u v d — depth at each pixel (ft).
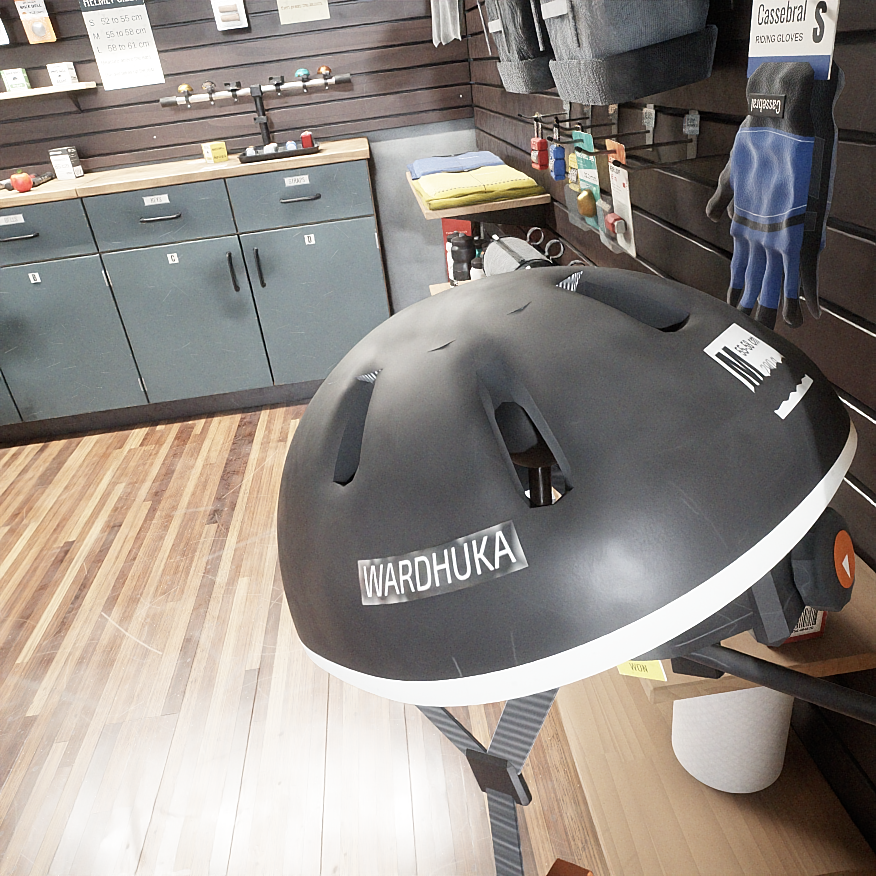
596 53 2.620
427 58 8.509
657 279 0.863
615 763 2.822
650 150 3.464
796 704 2.841
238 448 8.042
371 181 9.144
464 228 8.197
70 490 7.629
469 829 3.787
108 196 7.572
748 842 2.493
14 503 7.520
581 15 2.637
